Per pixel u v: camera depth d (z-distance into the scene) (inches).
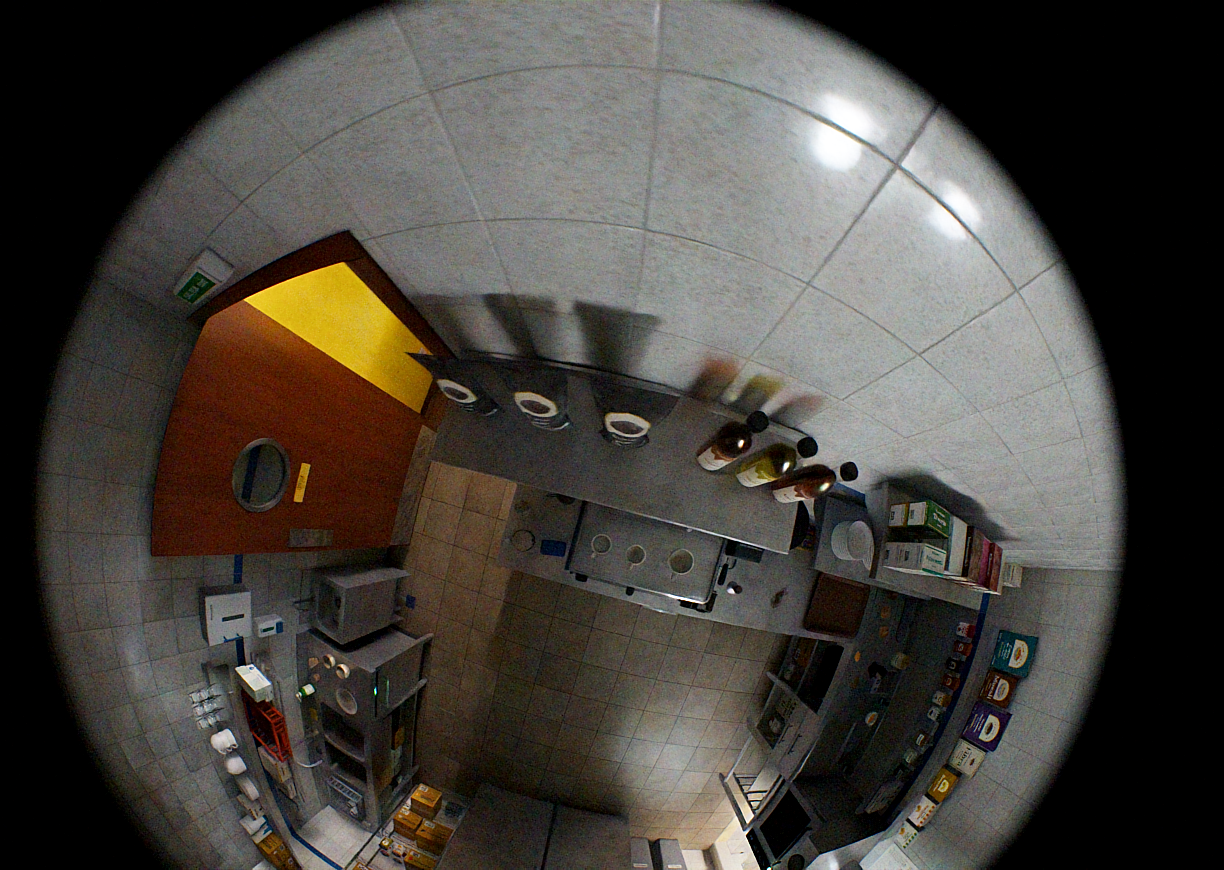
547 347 23.76
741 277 11.10
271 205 6.01
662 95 3.35
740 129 3.81
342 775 58.80
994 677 15.95
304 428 44.91
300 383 40.43
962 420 9.90
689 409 26.01
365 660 65.26
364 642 73.30
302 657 58.79
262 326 27.50
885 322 8.66
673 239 10.28
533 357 26.06
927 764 23.67
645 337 19.07
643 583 39.36
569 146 6.31
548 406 20.96
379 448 69.77
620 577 39.63
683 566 38.64
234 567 38.33
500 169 7.63
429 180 7.93
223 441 27.62
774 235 7.89
